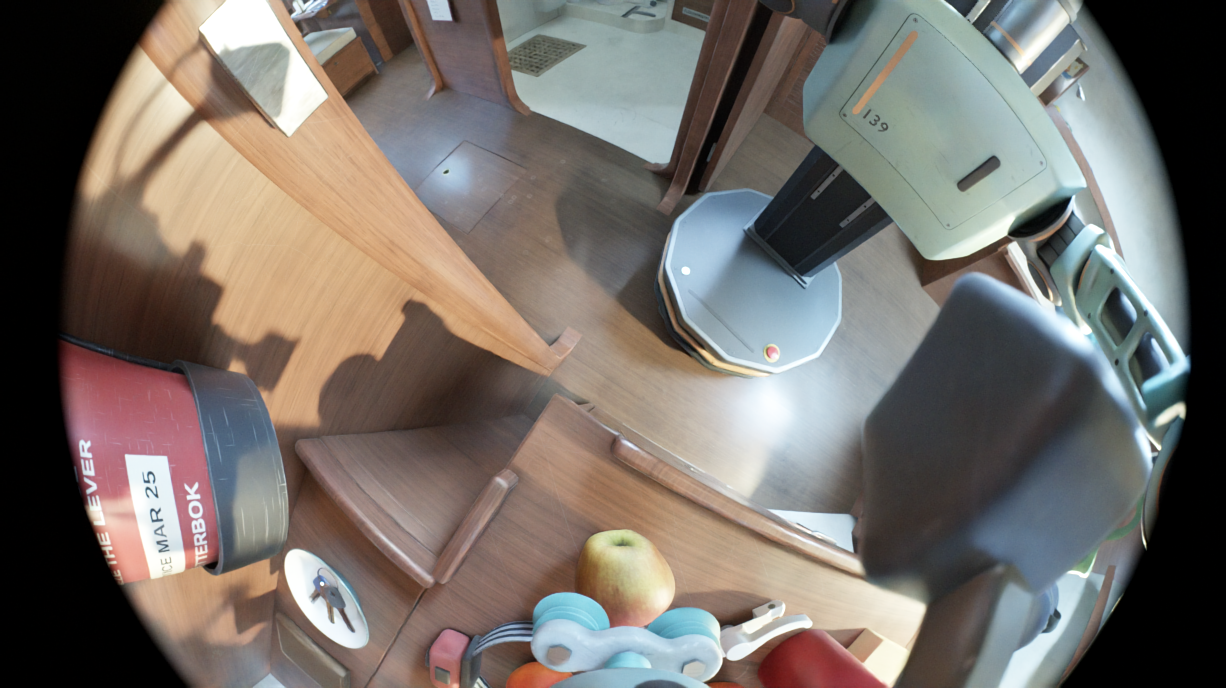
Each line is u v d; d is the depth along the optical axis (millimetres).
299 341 139
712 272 810
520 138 1182
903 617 168
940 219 252
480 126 1193
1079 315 96
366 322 196
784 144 1280
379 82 1292
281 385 132
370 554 167
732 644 145
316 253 126
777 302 804
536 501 193
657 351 1015
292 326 129
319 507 170
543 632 78
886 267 1170
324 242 129
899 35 140
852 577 185
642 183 1156
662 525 194
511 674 136
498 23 781
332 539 164
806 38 833
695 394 992
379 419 267
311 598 129
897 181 274
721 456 952
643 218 1120
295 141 73
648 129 1224
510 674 138
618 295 1048
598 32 1430
